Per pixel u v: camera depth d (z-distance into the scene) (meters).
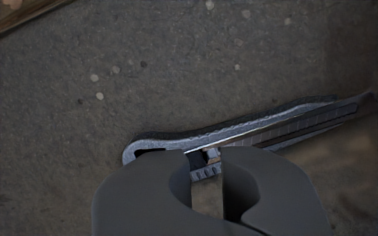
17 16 1.018
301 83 0.316
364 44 0.299
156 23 0.321
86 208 0.383
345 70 0.307
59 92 0.353
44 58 0.346
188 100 0.335
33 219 0.398
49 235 0.400
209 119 0.337
